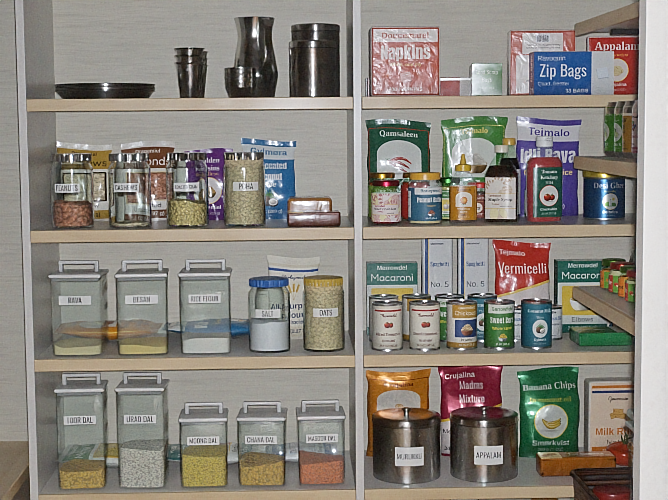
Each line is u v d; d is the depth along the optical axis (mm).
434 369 3496
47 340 3249
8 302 3443
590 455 3239
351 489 3131
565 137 3369
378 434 3198
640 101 1718
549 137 3130
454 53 3419
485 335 3184
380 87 3117
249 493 3121
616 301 2804
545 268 3407
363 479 3131
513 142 3257
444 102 3049
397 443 3165
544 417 3391
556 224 3102
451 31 3413
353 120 3051
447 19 3410
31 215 3068
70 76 3393
